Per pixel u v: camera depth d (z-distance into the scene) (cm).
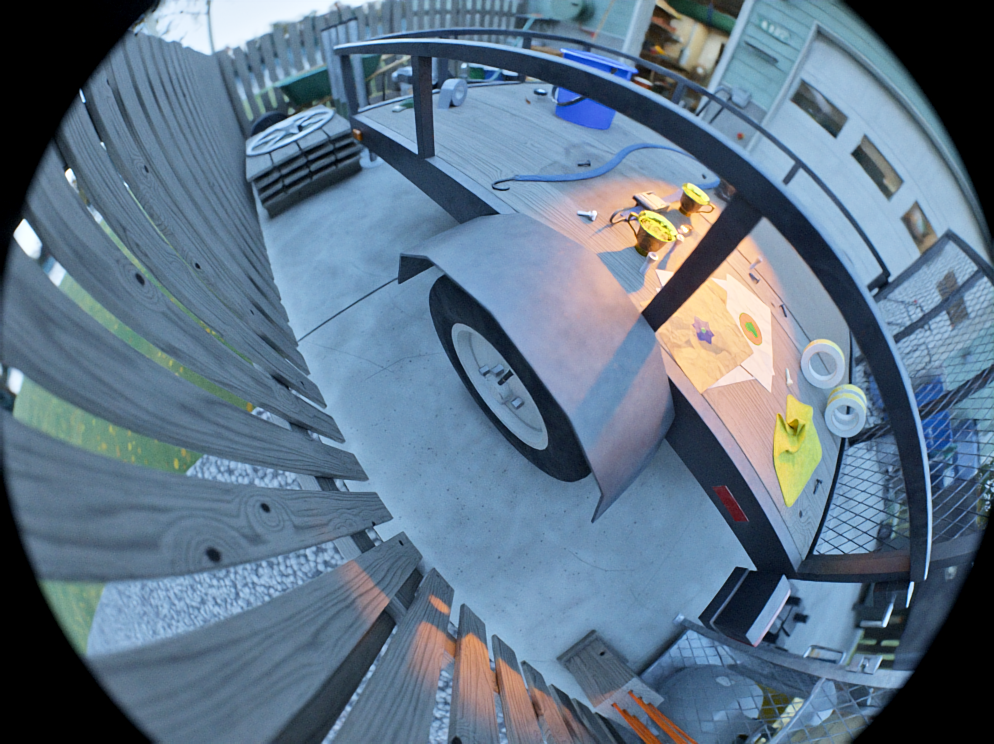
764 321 48.6
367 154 140.1
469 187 51.0
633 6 98.2
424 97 40.6
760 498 32.6
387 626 34.7
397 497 75.4
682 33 279.6
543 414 45.1
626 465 36.6
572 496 79.9
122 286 11.2
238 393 33.5
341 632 19.8
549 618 65.1
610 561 72.9
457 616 63.6
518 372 43.5
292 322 92.4
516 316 31.8
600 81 18.5
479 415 86.7
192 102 27.8
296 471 39.0
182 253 27.1
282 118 129.8
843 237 115.8
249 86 98.9
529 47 76.8
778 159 132.2
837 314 58.8
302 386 65.4
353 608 25.2
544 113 76.9
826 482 35.2
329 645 16.7
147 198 15.1
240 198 77.9
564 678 56.2
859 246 103.6
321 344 90.3
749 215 17.4
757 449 36.8
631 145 72.5
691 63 392.5
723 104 62.3
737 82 101.9
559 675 56.8
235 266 51.6
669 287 30.5
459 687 25.9
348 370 87.9
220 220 49.9
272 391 45.3
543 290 33.3
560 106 73.2
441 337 72.6
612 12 116.9
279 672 9.3
